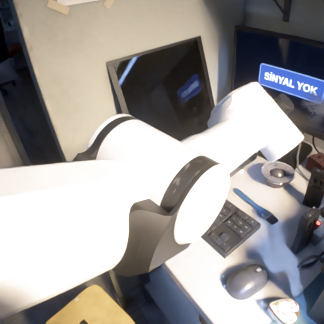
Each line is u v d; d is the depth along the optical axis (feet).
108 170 0.703
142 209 0.659
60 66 2.370
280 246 2.179
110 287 4.720
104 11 2.366
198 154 0.775
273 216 2.384
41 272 0.485
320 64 2.364
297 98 2.698
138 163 0.769
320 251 2.103
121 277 4.318
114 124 0.873
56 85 2.424
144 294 4.520
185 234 0.731
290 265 2.040
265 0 3.010
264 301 1.847
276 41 2.606
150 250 0.674
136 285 4.678
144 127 0.868
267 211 2.426
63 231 0.517
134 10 2.517
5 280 0.426
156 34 2.761
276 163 2.758
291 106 1.517
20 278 0.451
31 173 0.569
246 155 1.192
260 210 2.448
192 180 0.691
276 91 2.853
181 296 4.081
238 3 3.176
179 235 0.721
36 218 0.486
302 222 1.927
